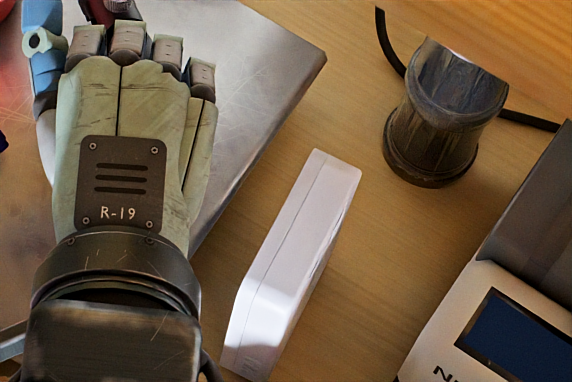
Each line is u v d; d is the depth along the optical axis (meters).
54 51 0.642
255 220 0.860
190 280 0.588
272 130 0.842
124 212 0.597
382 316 0.844
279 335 0.740
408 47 0.925
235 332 0.762
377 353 0.834
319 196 0.743
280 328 0.732
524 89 0.431
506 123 0.910
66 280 0.575
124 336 0.560
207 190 0.820
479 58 0.432
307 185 0.745
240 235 0.855
